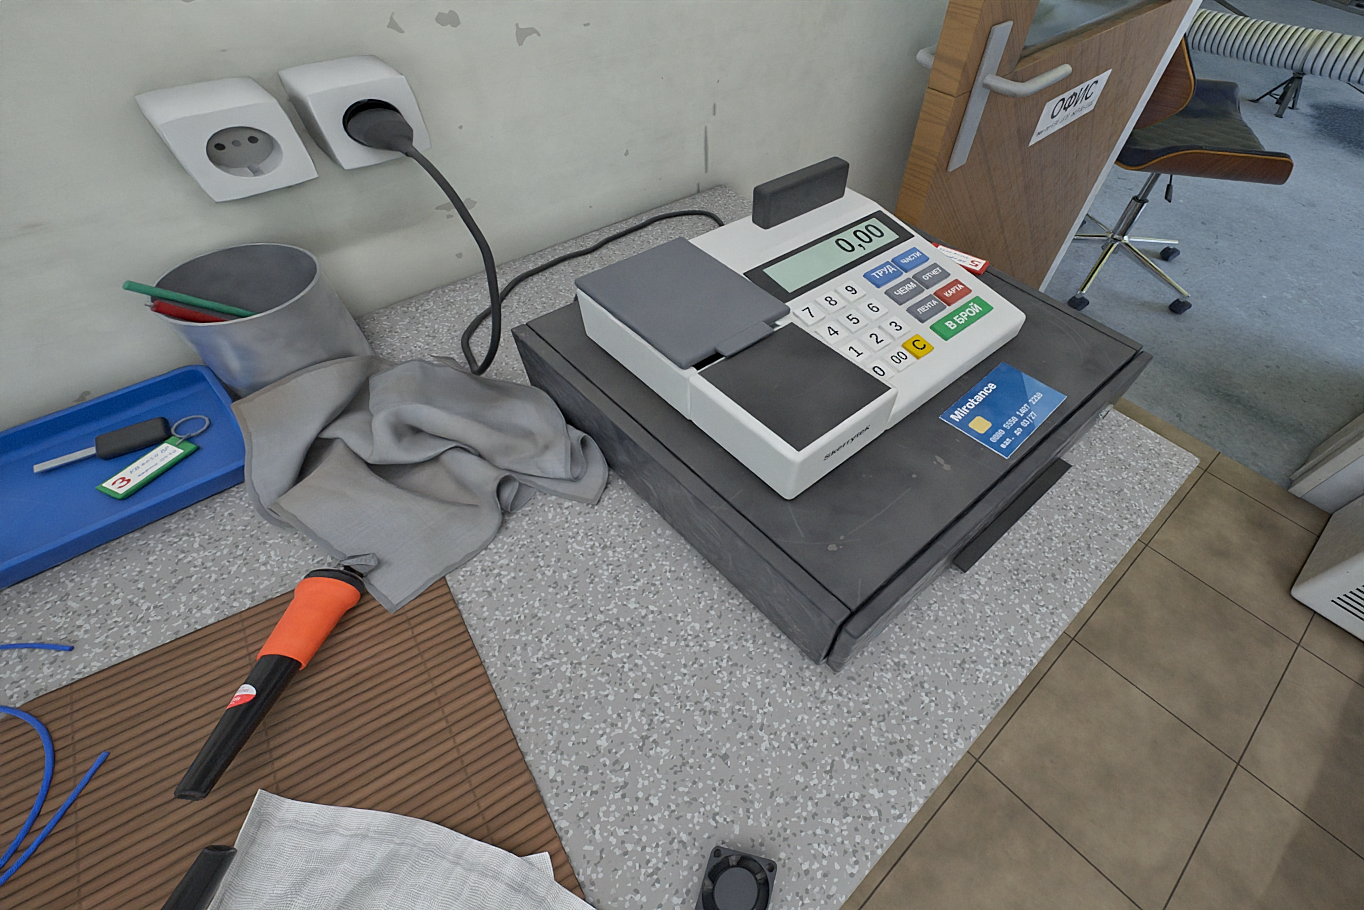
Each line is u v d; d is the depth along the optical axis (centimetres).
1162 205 266.3
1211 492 163.2
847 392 39.8
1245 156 163.0
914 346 45.8
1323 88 382.1
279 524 45.7
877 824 36.4
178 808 34.1
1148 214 260.1
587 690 40.0
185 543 44.5
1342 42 316.2
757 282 46.7
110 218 44.9
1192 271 233.5
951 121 79.9
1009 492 42.6
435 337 60.4
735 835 35.5
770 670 41.7
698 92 72.5
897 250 52.2
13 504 45.2
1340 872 108.7
